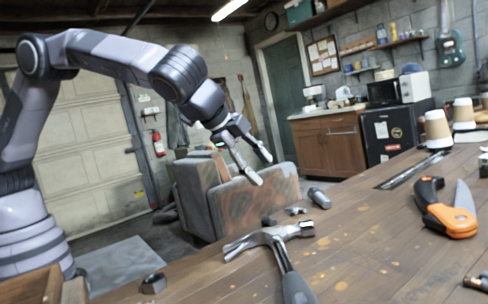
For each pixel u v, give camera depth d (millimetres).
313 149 3759
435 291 293
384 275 340
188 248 2704
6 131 586
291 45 4451
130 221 3930
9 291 328
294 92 4635
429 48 2947
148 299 394
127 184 3995
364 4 3290
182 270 456
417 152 848
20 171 685
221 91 424
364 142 3227
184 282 420
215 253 489
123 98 3934
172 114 4201
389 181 652
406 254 371
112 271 869
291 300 298
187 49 390
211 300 365
